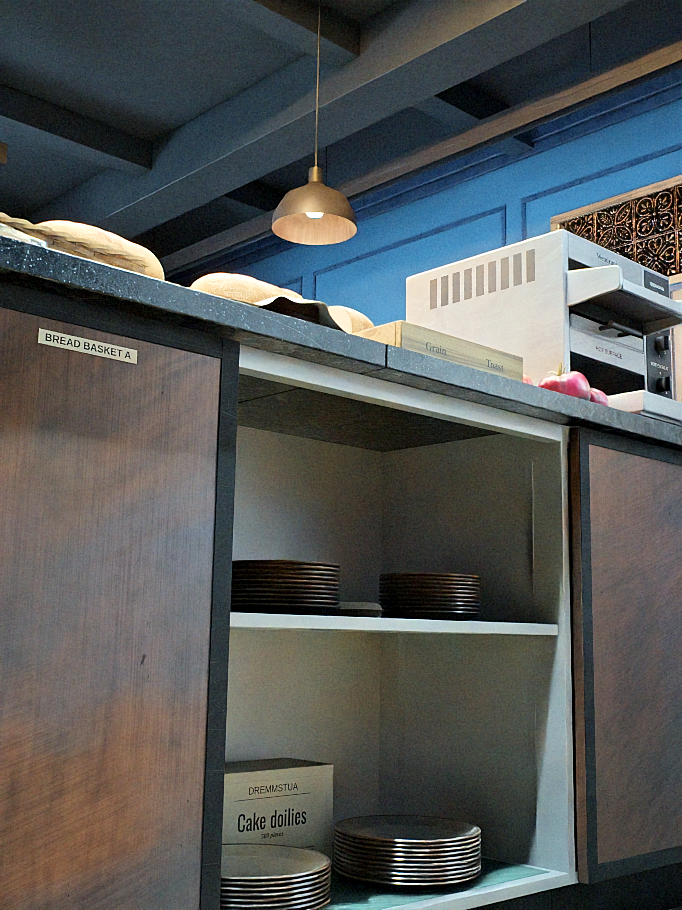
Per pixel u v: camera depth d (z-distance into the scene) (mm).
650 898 1967
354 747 2030
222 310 1307
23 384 1148
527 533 1880
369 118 4824
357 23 4588
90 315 1211
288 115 4892
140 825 1184
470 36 4152
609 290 2094
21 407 1143
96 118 5508
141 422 1244
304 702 1959
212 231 7020
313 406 1755
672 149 4809
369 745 2057
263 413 1818
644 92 4924
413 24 4348
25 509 1133
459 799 1914
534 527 1872
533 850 1787
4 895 1071
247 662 1880
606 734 1809
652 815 1877
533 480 1887
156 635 1226
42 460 1153
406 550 2089
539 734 1808
